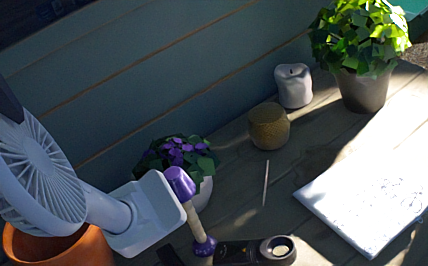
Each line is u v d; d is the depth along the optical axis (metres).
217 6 0.856
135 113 0.856
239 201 0.799
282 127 0.849
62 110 0.772
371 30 0.772
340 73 0.811
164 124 0.901
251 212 0.773
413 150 0.783
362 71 0.778
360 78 0.818
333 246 0.677
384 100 0.882
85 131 0.813
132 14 0.770
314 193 0.748
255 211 0.773
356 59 0.772
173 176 0.633
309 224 0.722
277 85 0.955
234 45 0.917
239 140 0.927
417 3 2.835
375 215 0.682
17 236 0.690
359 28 0.768
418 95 0.895
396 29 0.751
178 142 0.745
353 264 0.642
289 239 0.662
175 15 0.816
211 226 0.775
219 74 0.926
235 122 0.975
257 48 0.952
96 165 0.852
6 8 1.758
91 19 0.724
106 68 0.785
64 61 0.737
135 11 0.771
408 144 0.798
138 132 0.875
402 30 0.758
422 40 2.653
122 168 0.888
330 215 0.701
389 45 0.749
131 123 0.860
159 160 0.728
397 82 0.945
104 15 0.734
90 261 0.651
